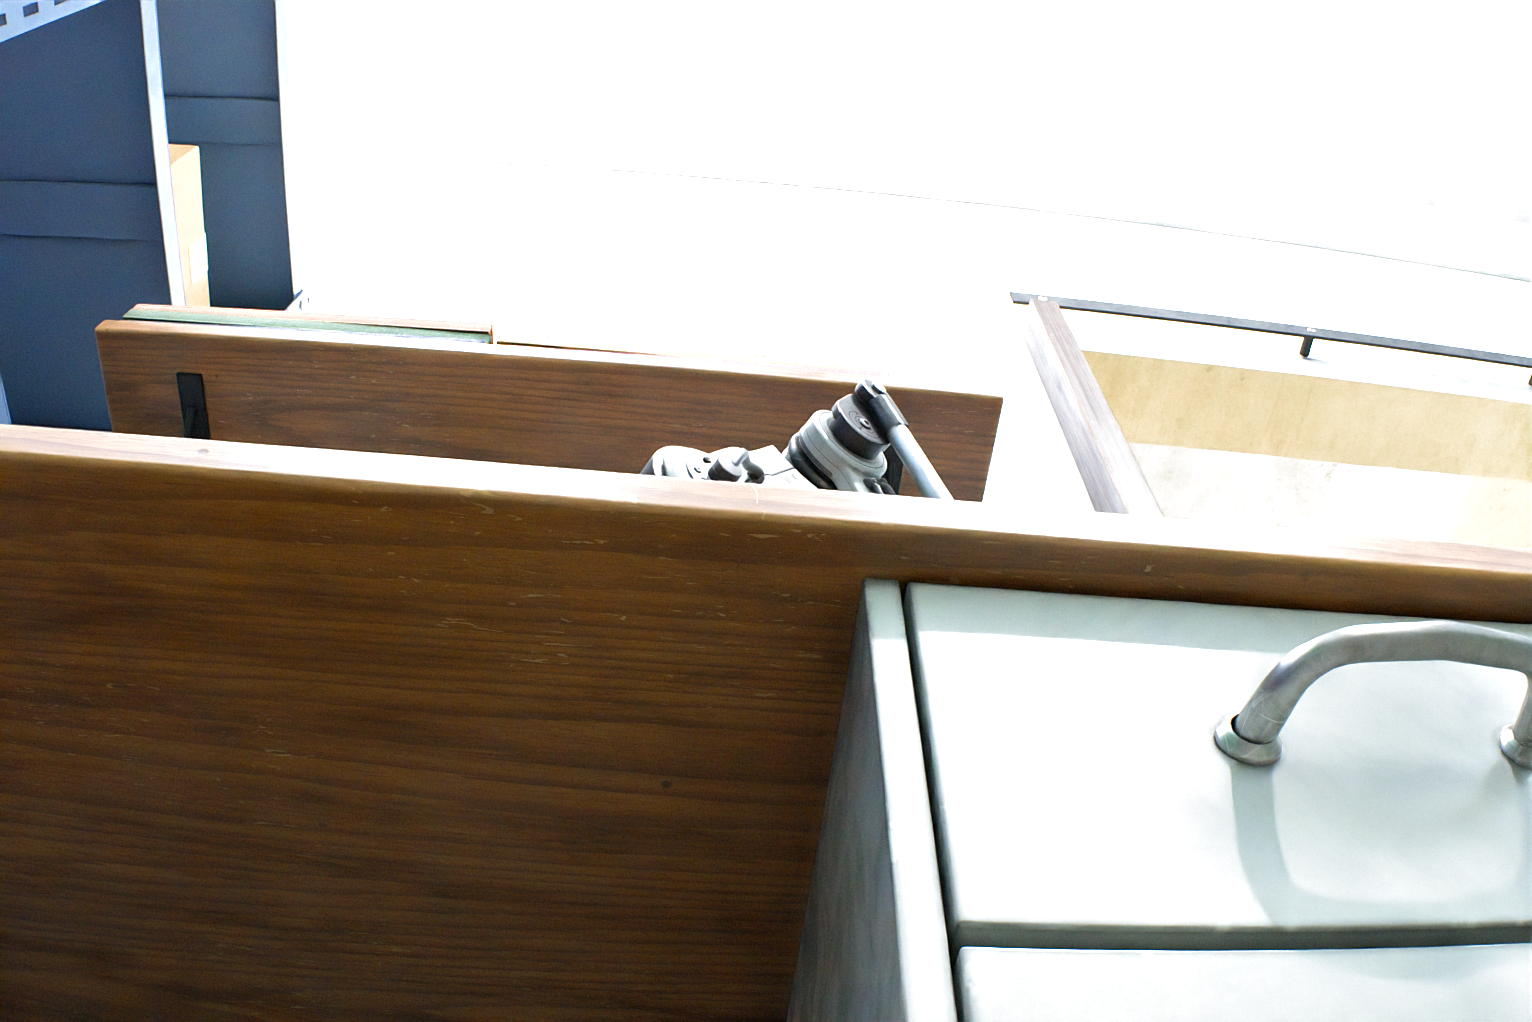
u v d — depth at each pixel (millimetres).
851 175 2519
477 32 2753
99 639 429
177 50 1465
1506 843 317
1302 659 330
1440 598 413
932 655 373
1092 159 2848
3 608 422
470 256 1959
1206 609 406
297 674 435
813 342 1784
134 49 1121
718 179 2412
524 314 1781
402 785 463
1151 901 295
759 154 2590
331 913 505
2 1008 560
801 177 2426
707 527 400
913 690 362
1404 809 328
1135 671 374
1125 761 339
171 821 478
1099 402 1551
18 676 439
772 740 448
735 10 2728
